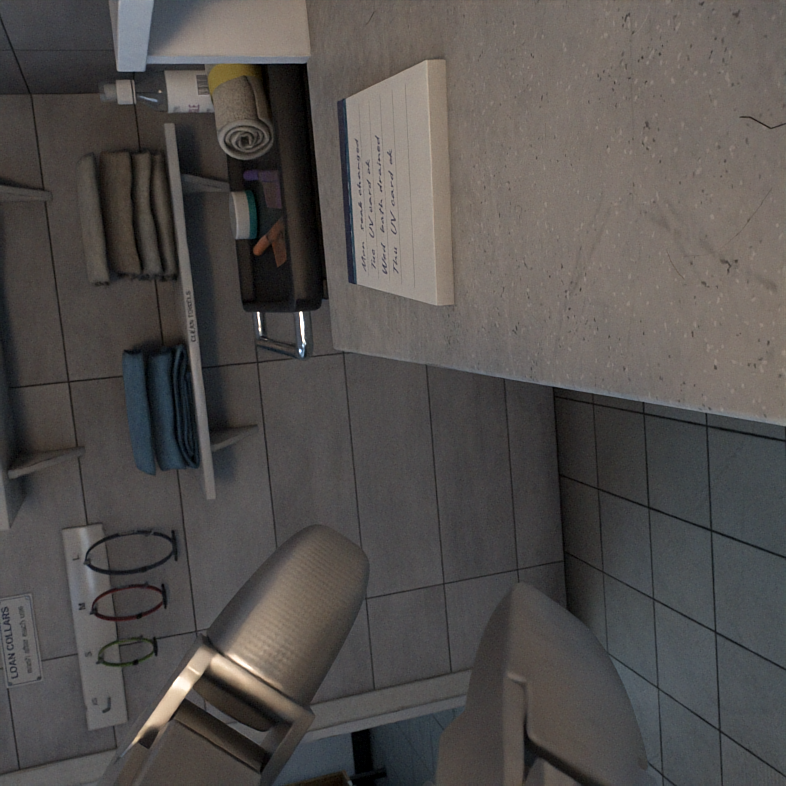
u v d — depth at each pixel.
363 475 2.063
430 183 0.376
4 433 1.659
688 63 0.220
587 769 0.107
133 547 1.915
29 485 1.838
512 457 2.179
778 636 1.514
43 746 1.893
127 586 1.870
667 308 0.240
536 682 0.116
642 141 0.242
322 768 4.605
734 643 1.632
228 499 1.970
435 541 2.135
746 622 1.592
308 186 0.833
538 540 2.222
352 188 0.494
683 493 1.729
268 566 0.173
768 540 1.510
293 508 2.018
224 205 1.910
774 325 0.202
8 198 1.719
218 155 1.897
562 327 0.298
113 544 1.901
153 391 1.691
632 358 0.260
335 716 2.082
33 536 1.849
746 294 0.210
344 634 0.171
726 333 0.218
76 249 1.826
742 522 1.570
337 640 0.169
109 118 1.823
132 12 0.454
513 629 0.125
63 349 1.835
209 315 1.921
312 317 1.992
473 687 0.124
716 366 0.223
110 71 1.659
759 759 1.602
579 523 2.155
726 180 0.212
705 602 1.702
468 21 0.341
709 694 1.725
